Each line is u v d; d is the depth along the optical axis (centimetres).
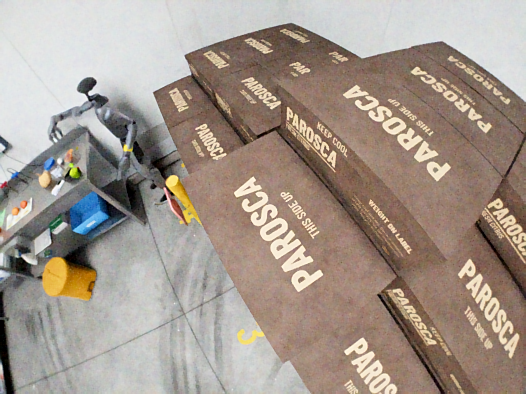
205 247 180.6
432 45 61.2
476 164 34.3
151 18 109.3
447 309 36.2
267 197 52.6
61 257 142.7
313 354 48.7
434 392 38.3
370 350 47.4
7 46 64.8
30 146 117.5
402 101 43.6
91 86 97.7
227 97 97.4
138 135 178.9
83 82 93.9
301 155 57.7
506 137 37.7
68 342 140.5
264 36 130.8
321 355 48.4
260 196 52.9
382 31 97.7
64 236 164.0
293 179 54.4
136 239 187.5
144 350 141.2
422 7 69.0
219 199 53.3
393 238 38.8
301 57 112.7
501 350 28.6
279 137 61.3
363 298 40.2
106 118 108.8
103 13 89.3
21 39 68.1
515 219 32.6
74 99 119.0
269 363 135.3
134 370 132.9
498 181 32.0
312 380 45.4
